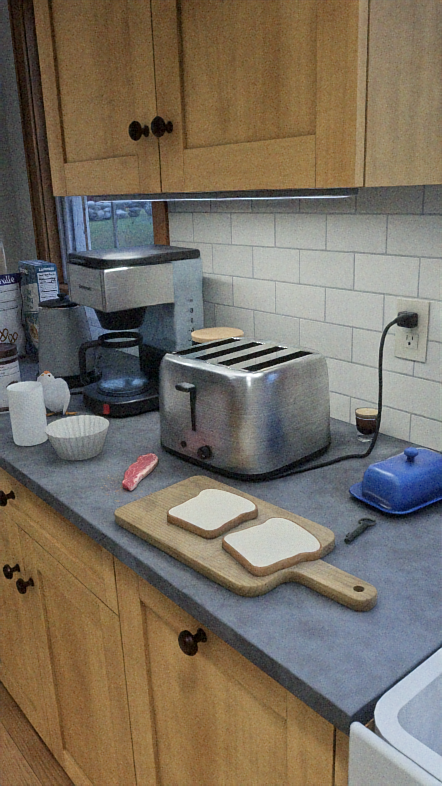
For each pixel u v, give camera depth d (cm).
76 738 140.8
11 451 129.3
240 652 74.8
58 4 131.9
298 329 143.6
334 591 78.6
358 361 132.3
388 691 65.2
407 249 117.5
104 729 125.5
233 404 108.3
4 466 126.9
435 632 72.9
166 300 144.1
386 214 119.2
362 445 126.1
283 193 103.1
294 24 87.0
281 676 69.4
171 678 97.4
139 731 109.8
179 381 116.9
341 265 130.1
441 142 94.1
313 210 132.6
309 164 89.4
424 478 100.3
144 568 89.2
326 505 103.0
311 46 85.6
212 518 93.9
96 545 106.1
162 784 109.4
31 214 238.5
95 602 112.1
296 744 74.2
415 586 81.4
